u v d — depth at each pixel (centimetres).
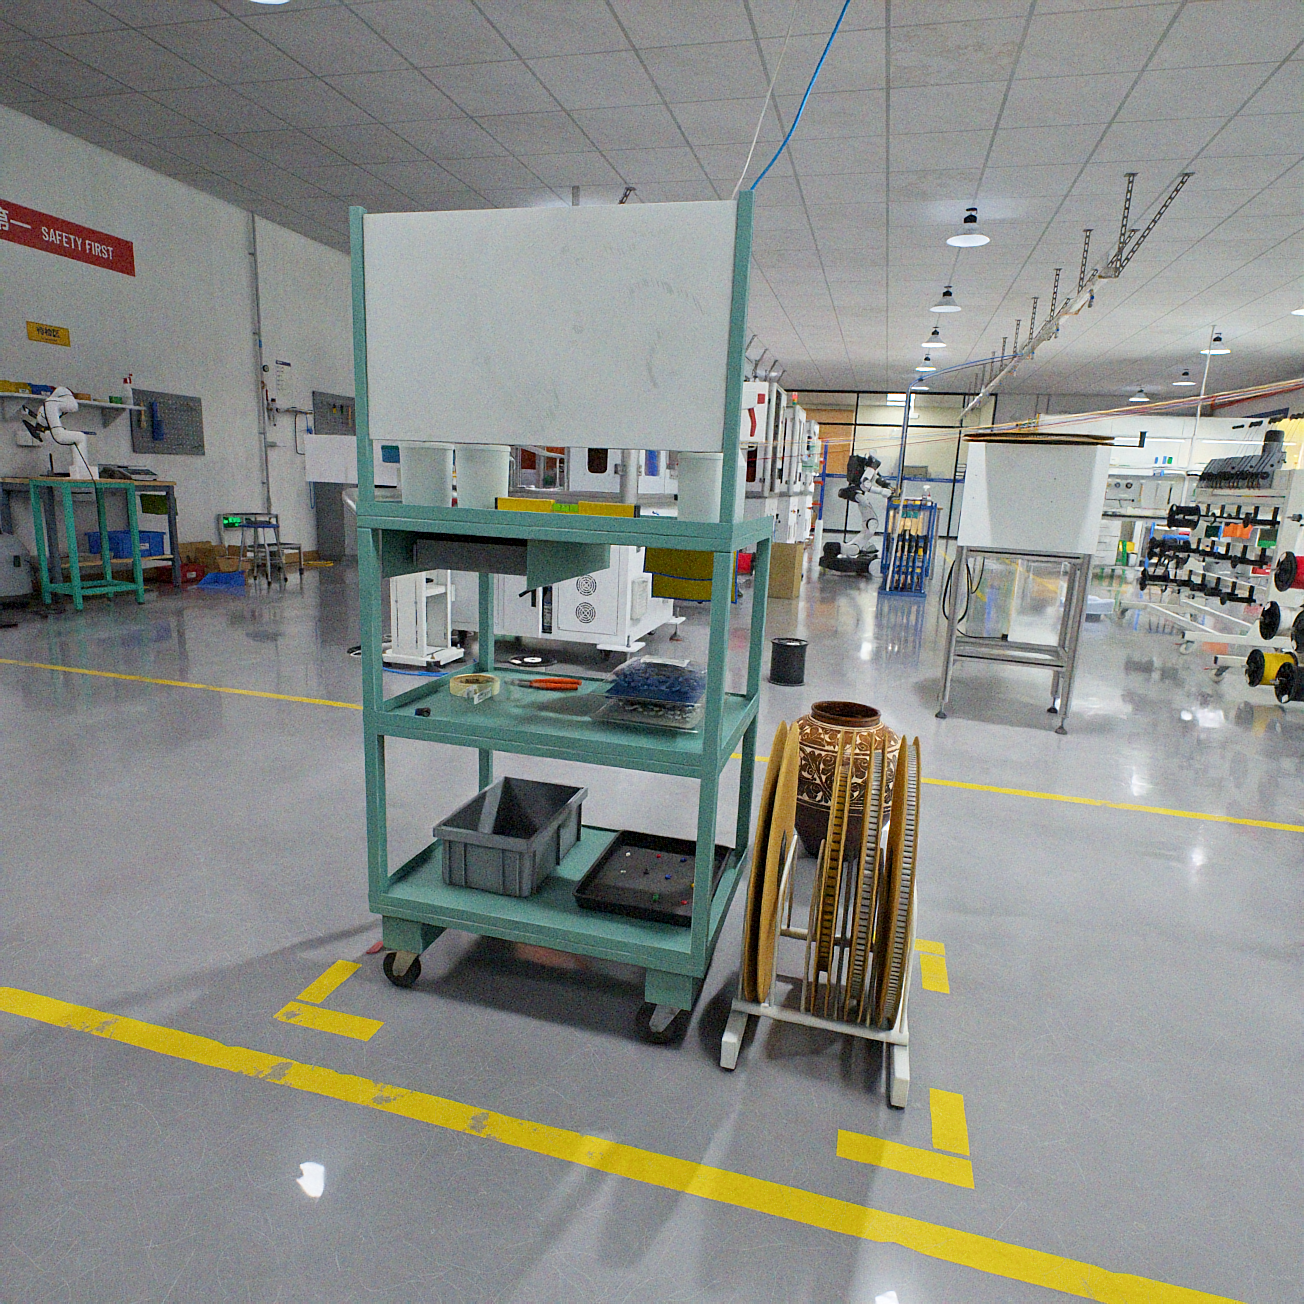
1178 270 755.2
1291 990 168.9
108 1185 111.0
